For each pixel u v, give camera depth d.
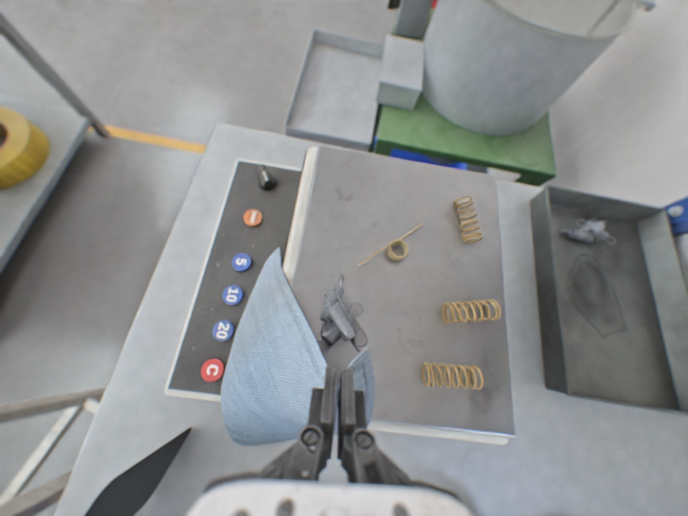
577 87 0.756
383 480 0.114
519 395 0.361
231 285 0.319
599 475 0.340
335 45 0.756
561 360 0.345
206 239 0.387
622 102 0.618
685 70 0.507
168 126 1.384
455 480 0.322
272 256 0.314
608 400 0.331
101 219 1.194
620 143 0.605
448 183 0.323
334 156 0.319
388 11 1.864
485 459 0.333
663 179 0.510
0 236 1.012
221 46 1.601
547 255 0.403
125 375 0.323
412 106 0.603
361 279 0.274
